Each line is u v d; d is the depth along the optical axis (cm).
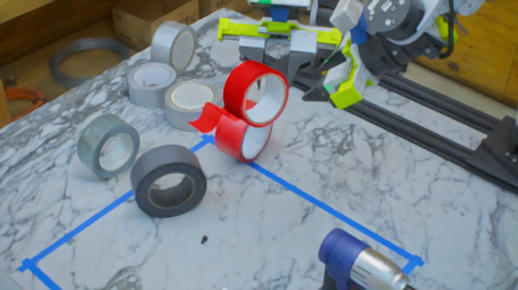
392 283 82.6
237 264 108.7
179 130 135.6
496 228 115.0
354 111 139.1
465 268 108.1
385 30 76.8
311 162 128.3
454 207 119.1
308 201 120.1
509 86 292.7
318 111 140.9
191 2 291.6
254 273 107.3
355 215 117.5
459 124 137.9
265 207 118.9
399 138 134.1
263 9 102.2
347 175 125.5
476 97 302.2
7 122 229.1
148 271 107.4
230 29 101.6
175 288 104.8
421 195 121.4
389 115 135.5
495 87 298.1
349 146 132.1
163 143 132.4
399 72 86.7
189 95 136.5
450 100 139.3
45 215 116.7
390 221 116.4
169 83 140.1
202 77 150.4
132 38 289.1
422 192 122.1
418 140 131.7
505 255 110.2
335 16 81.4
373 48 84.1
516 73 287.1
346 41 92.7
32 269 107.2
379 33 77.9
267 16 100.3
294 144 132.4
